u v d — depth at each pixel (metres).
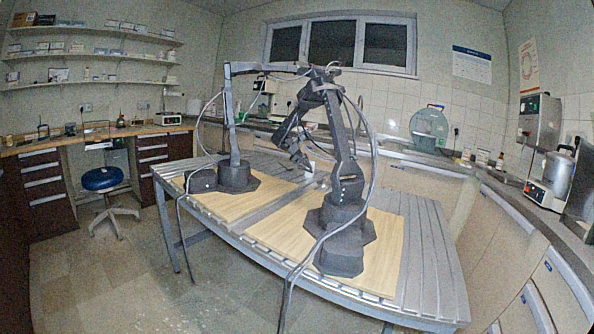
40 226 0.495
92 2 0.760
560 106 0.300
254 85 1.815
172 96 2.083
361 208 0.456
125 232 1.128
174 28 1.782
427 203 0.725
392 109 1.539
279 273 0.406
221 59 2.475
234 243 0.480
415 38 1.397
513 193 0.444
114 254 0.869
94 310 0.410
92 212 1.158
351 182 0.468
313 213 0.556
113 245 0.941
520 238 0.301
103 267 0.717
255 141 1.574
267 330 0.713
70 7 0.561
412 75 1.380
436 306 0.230
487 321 0.257
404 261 0.379
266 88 1.778
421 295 0.276
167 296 0.757
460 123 1.241
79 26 0.691
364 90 1.635
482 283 0.416
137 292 0.689
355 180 0.486
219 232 0.513
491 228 0.517
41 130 0.698
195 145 1.975
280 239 0.432
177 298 0.771
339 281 0.325
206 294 0.866
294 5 1.811
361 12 1.548
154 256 1.021
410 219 0.587
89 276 0.586
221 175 0.659
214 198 0.581
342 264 0.326
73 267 0.553
